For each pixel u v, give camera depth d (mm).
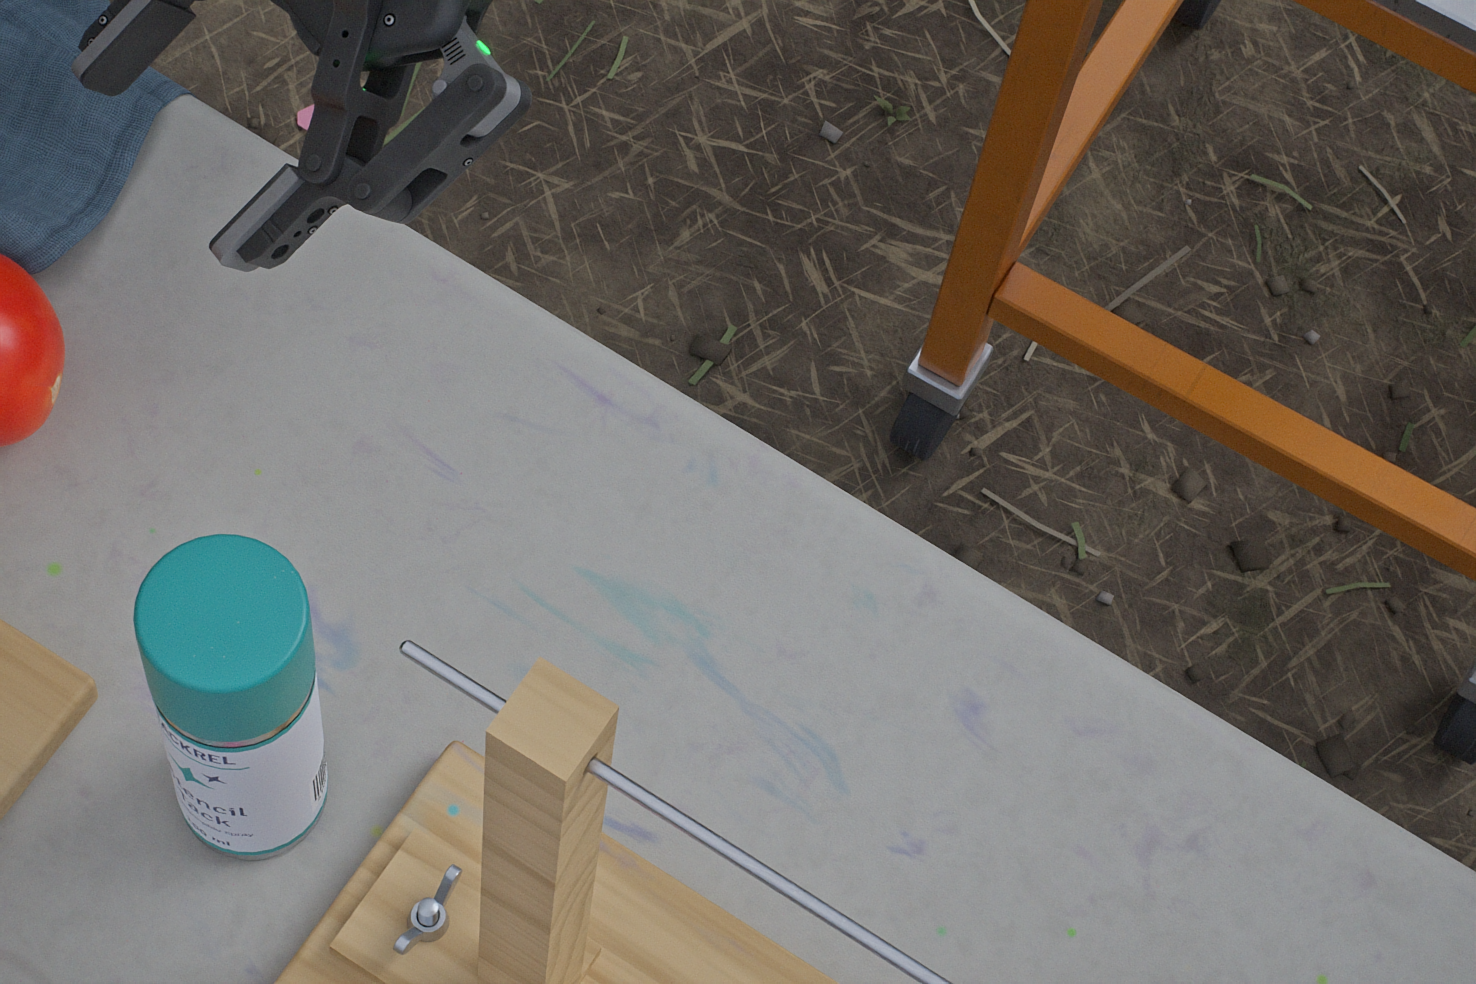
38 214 1042
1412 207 1962
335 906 955
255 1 1963
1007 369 1896
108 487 1022
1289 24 2010
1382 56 2005
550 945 847
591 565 1023
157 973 959
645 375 1057
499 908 843
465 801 971
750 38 1978
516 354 1052
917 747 1006
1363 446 1892
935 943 980
